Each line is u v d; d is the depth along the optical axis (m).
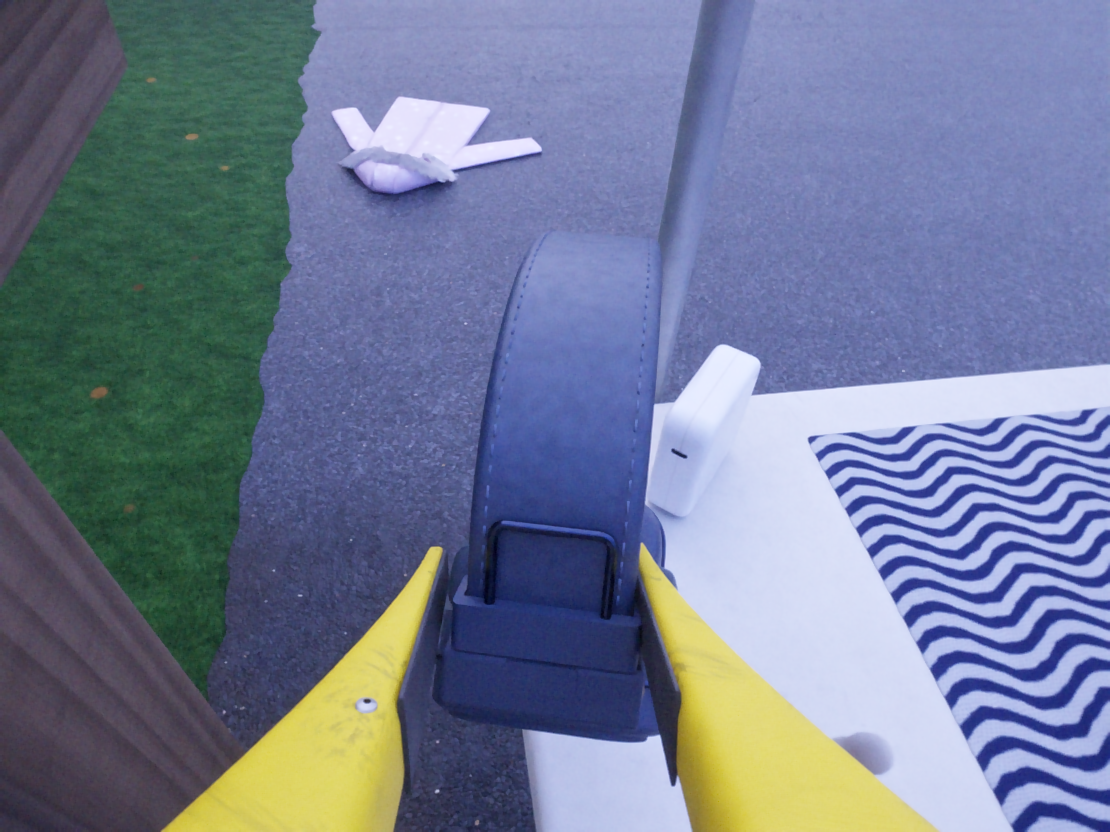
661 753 0.352
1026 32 3.402
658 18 3.258
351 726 0.110
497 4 3.270
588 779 0.342
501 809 0.999
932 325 1.806
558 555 0.156
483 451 0.156
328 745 0.106
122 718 0.288
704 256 1.962
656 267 0.189
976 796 0.346
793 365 1.673
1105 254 2.081
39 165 0.261
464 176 2.189
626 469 0.153
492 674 0.161
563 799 0.335
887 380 1.655
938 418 0.523
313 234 1.934
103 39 0.326
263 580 1.220
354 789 0.099
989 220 2.179
